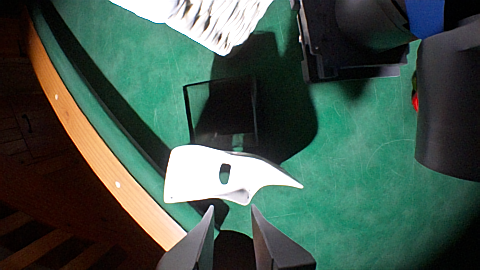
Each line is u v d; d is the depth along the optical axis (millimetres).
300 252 90
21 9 362
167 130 314
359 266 265
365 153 243
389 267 250
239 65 269
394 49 124
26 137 946
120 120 337
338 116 246
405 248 239
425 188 222
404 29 78
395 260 246
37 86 1303
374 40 103
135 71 314
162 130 316
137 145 313
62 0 350
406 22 72
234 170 252
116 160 294
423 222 227
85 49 341
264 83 265
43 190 847
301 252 90
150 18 96
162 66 300
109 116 298
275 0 243
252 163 241
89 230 915
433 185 217
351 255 266
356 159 247
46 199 828
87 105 302
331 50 128
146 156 304
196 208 288
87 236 878
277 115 267
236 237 451
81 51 345
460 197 201
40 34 327
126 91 325
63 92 313
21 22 356
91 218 981
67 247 1111
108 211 1108
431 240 223
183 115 302
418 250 232
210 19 152
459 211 203
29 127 1009
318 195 268
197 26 139
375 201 247
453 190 206
